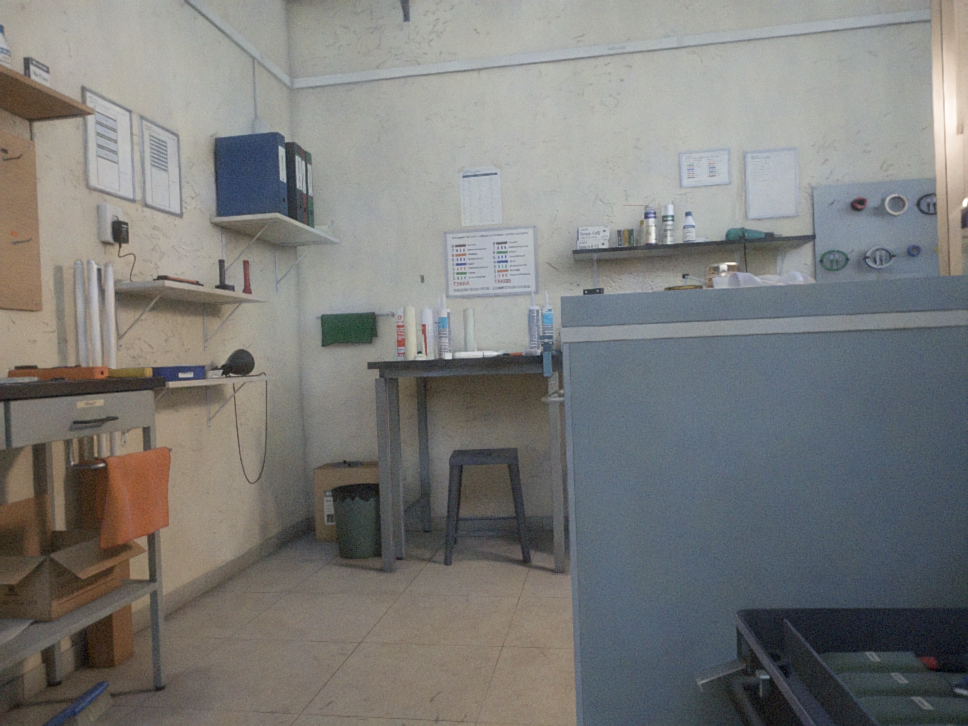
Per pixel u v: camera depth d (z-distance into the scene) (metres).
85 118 2.238
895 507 1.060
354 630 2.341
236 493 3.081
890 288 1.056
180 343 2.714
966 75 1.315
